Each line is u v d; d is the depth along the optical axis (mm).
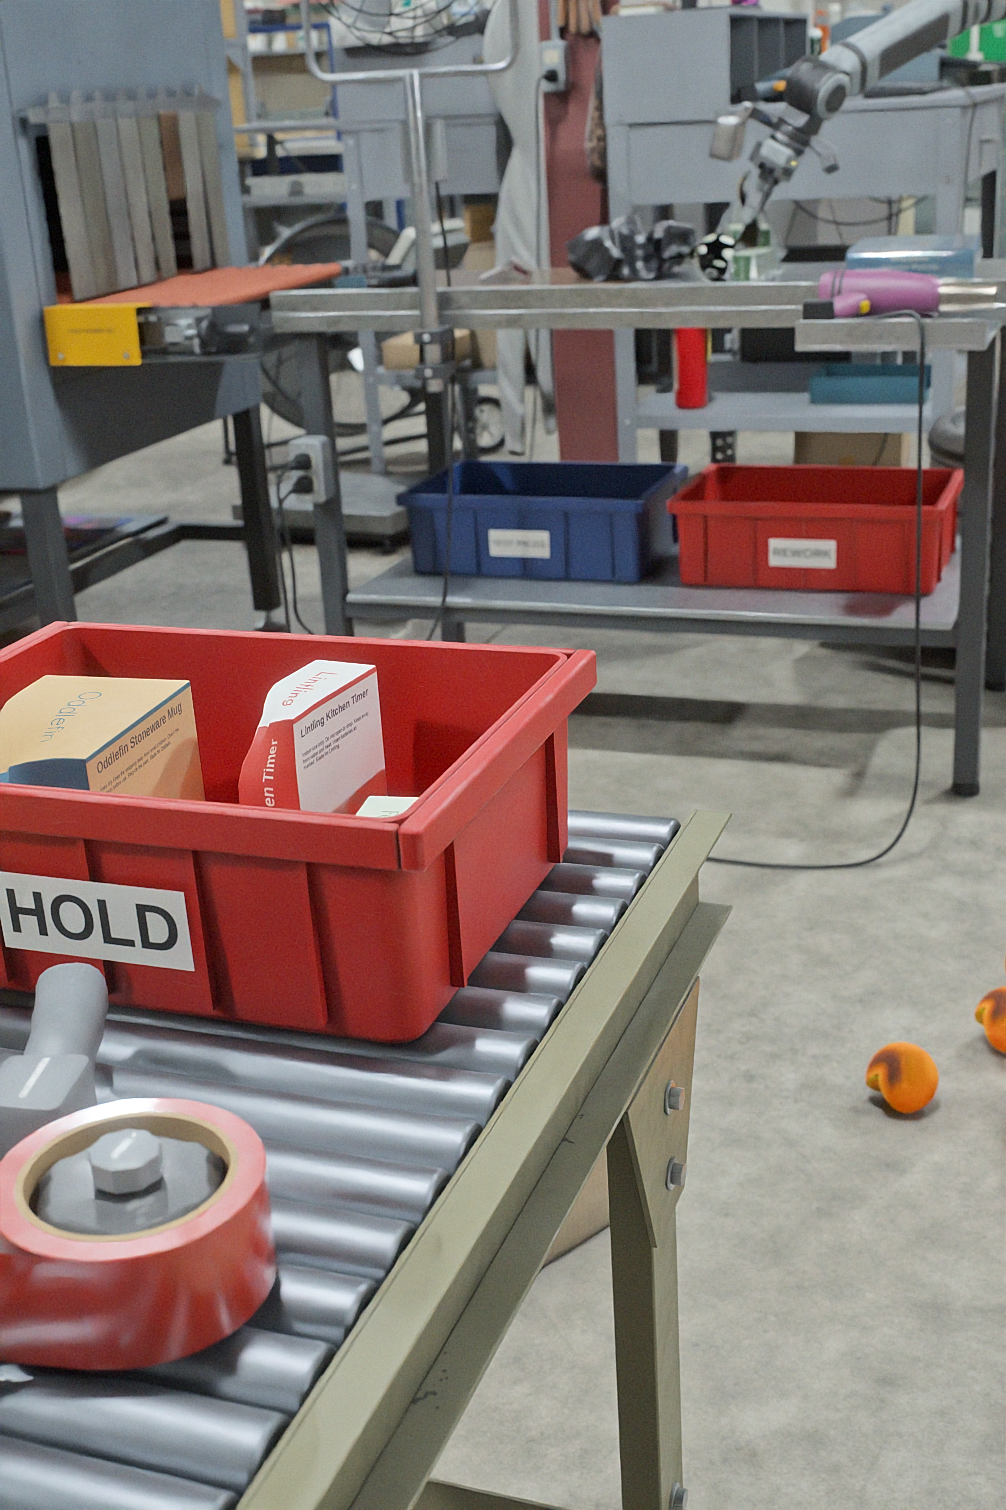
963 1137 1949
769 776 2966
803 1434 1541
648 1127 942
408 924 805
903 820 2764
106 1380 627
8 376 2999
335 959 820
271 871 812
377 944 808
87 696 1001
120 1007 894
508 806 914
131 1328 616
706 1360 1637
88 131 3059
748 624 2861
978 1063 2090
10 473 3070
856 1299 1705
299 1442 597
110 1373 649
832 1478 1491
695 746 3116
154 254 3607
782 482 3179
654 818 1067
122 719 960
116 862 842
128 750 951
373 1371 628
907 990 2263
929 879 2562
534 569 3102
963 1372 1602
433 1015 842
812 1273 1746
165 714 990
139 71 3245
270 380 5367
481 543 3117
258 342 2944
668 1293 1033
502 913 923
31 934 871
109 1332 616
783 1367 1622
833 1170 1906
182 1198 641
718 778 2971
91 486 5529
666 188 3801
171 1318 619
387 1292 669
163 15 3306
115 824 825
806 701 3301
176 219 3562
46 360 3045
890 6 7643
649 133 3771
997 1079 2055
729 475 3208
